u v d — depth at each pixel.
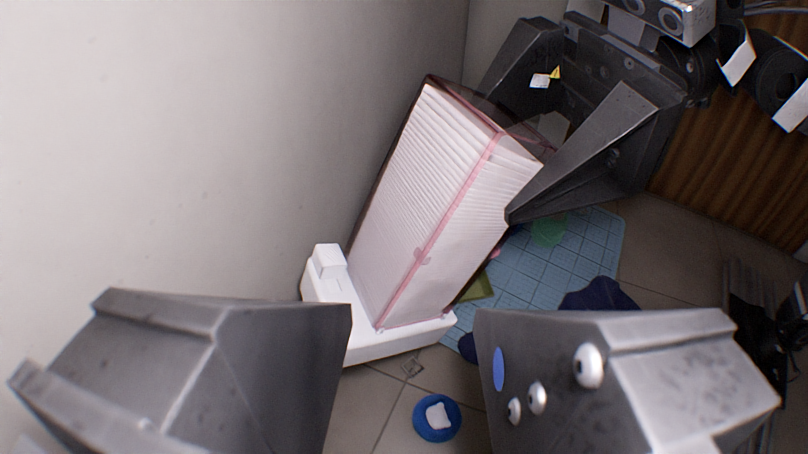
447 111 0.156
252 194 0.239
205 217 0.199
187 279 0.195
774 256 0.585
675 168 0.642
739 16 0.125
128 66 0.114
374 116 0.395
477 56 0.687
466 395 0.425
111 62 0.104
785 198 0.516
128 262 0.146
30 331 0.085
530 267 0.571
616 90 0.133
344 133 0.343
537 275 0.559
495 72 0.192
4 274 0.071
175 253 0.180
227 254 0.230
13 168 0.071
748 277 0.508
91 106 0.102
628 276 0.559
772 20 0.320
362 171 0.414
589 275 0.559
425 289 0.195
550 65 0.192
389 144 0.467
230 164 0.208
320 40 0.250
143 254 0.156
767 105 0.150
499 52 0.192
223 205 0.213
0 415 0.056
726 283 0.519
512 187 0.162
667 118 0.125
